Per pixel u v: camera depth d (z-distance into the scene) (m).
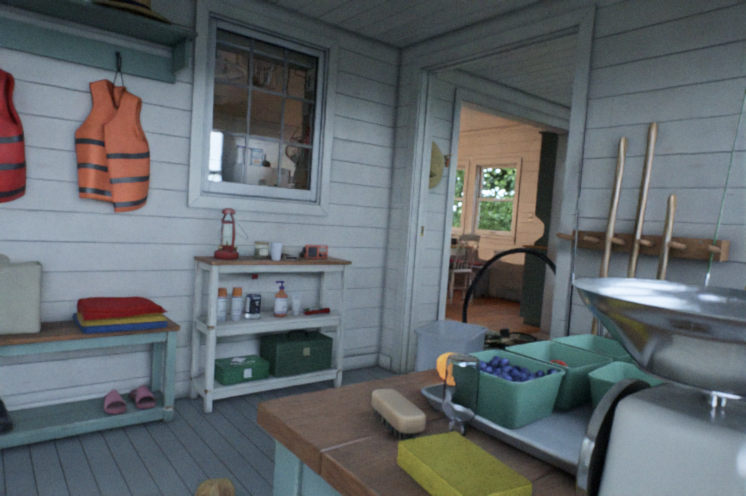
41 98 2.216
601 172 2.313
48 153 2.251
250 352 2.958
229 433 2.332
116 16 2.154
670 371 0.325
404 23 2.984
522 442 0.557
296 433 0.582
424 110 3.303
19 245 2.218
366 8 2.807
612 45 2.280
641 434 0.338
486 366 0.697
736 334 0.272
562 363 0.750
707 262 1.971
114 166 2.289
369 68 3.292
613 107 2.273
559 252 2.454
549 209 5.232
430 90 3.304
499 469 0.475
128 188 2.321
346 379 3.213
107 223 2.425
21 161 2.084
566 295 2.422
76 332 2.150
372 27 3.082
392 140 3.469
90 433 2.237
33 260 2.255
